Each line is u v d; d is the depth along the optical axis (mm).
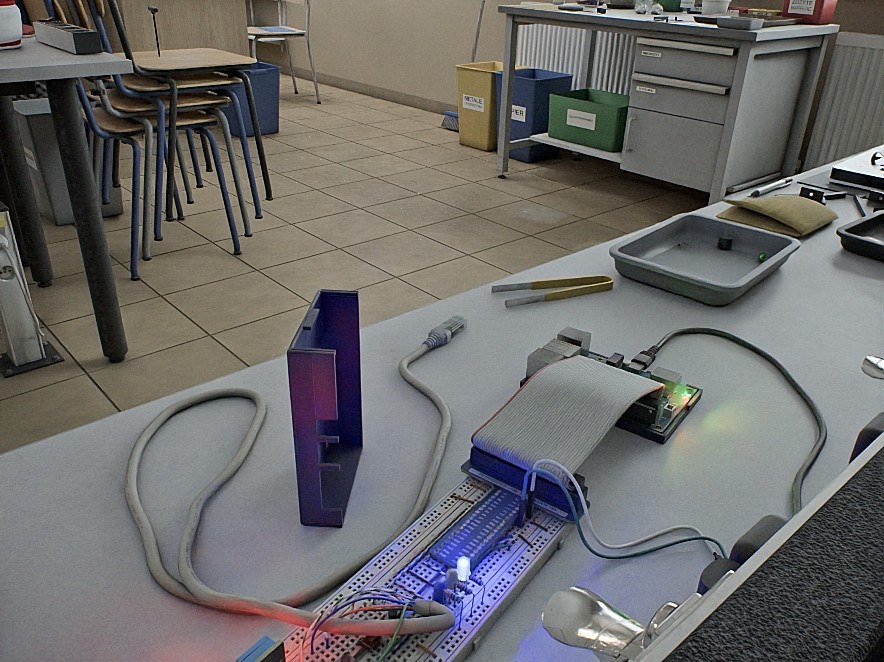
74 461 367
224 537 323
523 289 568
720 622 154
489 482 342
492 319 522
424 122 4610
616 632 195
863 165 867
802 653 148
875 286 597
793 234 695
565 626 202
